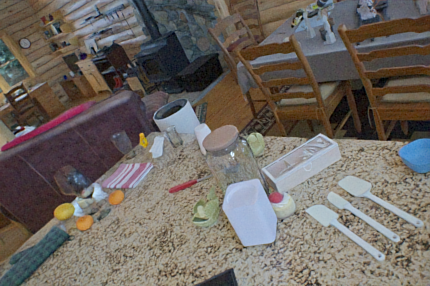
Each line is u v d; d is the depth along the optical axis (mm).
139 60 5377
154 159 1719
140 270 1091
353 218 903
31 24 8370
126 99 2736
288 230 965
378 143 1102
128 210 1423
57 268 1298
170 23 5535
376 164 1029
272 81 2325
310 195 1041
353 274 776
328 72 2367
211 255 1013
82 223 1415
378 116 2012
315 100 2359
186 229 1161
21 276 1324
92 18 6560
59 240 1419
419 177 920
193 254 1048
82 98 8621
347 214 922
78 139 2886
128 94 2793
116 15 6438
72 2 7077
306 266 845
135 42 6598
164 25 5704
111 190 1641
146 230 1254
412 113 1906
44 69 8600
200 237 1098
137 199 1466
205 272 969
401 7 2391
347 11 2825
